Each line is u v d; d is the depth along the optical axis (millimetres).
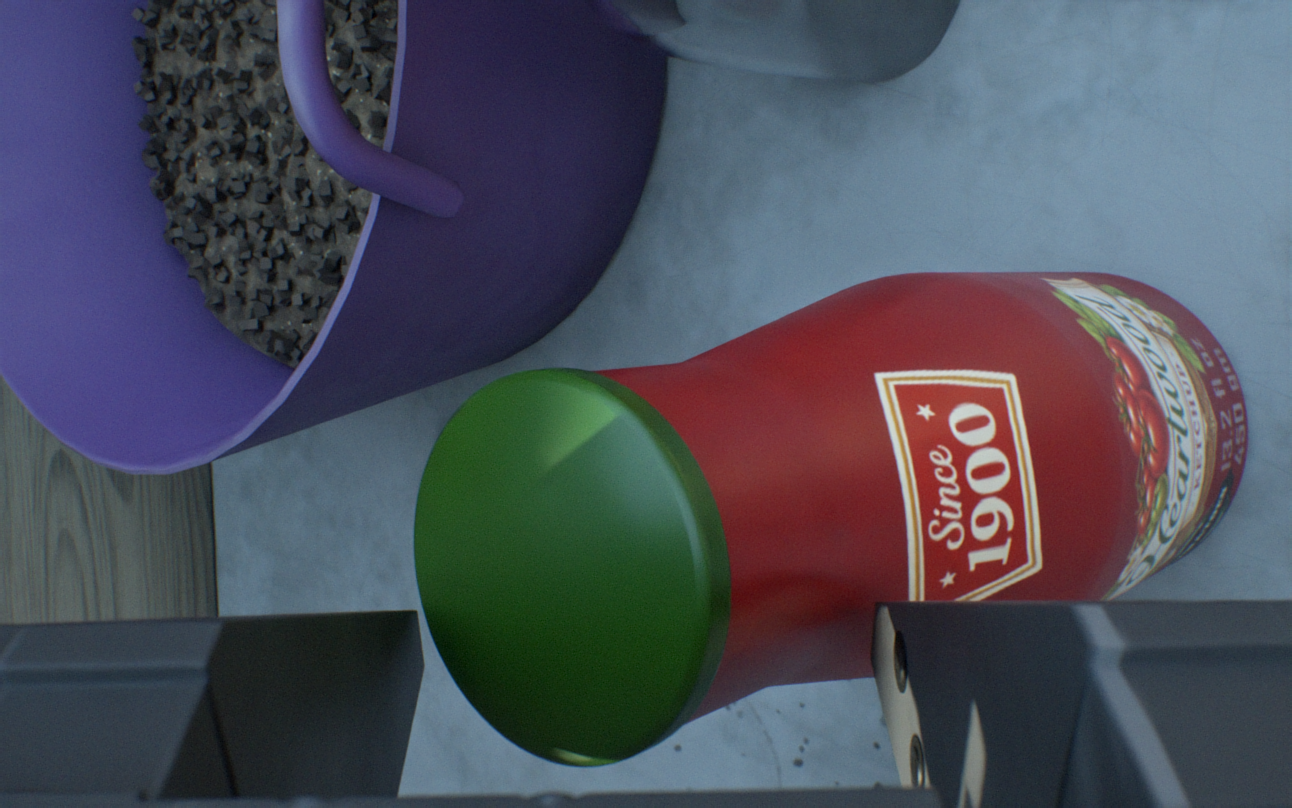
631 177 406
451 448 182
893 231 365
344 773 144
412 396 498
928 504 199
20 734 96
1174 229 317
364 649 155
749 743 410
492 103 330
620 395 166
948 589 206
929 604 154
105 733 96
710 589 158
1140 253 323
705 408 176
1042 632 111
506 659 177
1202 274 314
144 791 91
